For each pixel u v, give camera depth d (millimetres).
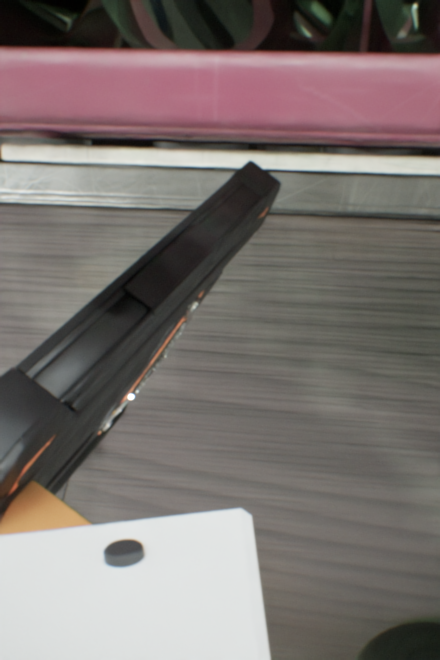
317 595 594
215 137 546
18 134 499
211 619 147
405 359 565
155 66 204
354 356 570
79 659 142
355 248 561
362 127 201
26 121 213
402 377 567
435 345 562
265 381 580
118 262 583
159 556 165
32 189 587
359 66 198
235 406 584
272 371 578
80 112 209
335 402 575
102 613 152
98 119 209
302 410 579
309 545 590
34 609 155
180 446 593
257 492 590
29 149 537
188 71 204
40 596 158
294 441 582
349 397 573
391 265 559
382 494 579
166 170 574
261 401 582
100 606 154
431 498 575
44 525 208
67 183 583
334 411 576
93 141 708
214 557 163
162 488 599
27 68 208
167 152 526
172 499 599
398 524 580
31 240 589
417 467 573
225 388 584
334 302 567
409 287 559
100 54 207
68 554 169
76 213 582
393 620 589
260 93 202
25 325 597
